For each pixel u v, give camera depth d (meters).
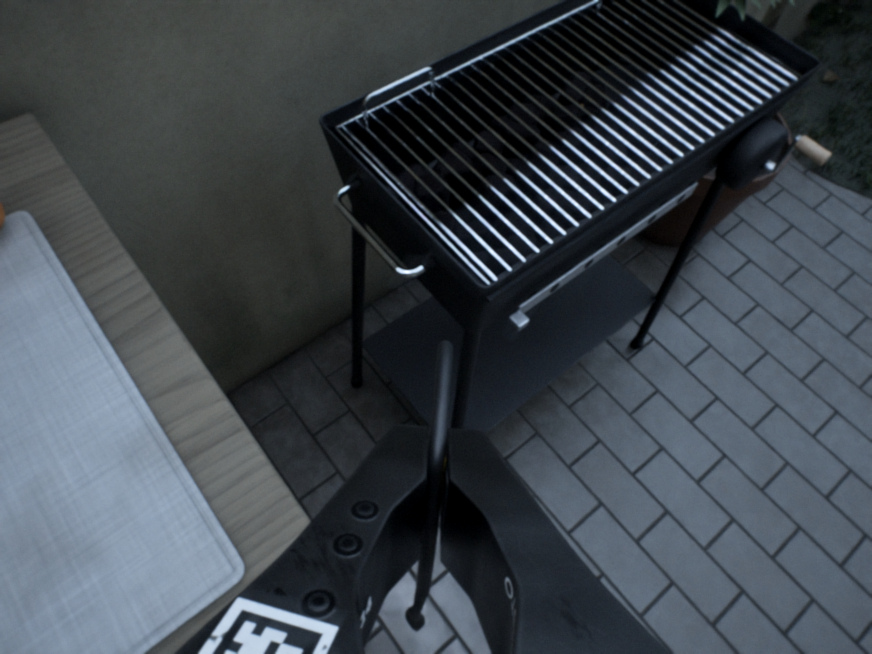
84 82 0.654
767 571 1.200
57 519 0.419
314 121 0.912
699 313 1.497
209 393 0.475
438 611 1.133
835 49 2.061
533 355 1.181
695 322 1.483
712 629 1.142
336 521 0.116
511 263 0.701
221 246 0.977
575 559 0.113
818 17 1.997
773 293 1.539
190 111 0.763
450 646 1.105
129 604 0.395
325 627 0.095
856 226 1.668
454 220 0.729
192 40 0.698
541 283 0.722
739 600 1.170
